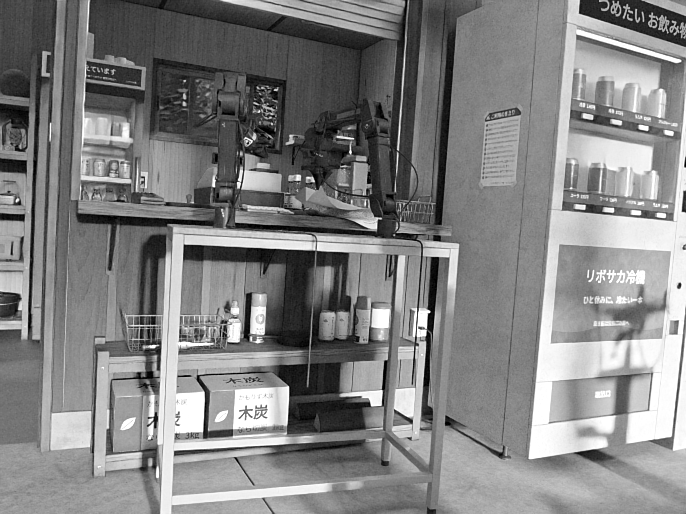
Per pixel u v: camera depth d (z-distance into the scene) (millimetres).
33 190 4062
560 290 2100
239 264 2329
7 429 2246
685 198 2355
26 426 2291
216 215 1698
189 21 4460
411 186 2622
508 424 2210
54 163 2000
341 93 5053
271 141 1974
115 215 1851
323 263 2486
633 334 2291
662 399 2404
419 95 2601
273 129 48260
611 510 1905
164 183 4483
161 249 2189
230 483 1928
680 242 2369
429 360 2764
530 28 2171
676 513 1908
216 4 4216
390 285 2637
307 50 4887
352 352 2274
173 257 1491
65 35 1996
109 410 2157
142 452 1960
